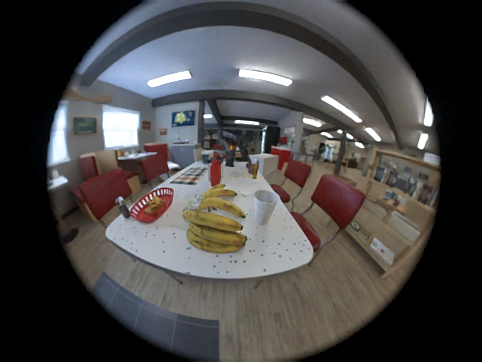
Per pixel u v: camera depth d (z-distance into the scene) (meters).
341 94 1.341
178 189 0.484
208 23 0.307
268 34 0.550
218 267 0.161
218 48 0.844
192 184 0.563
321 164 6.576
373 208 0.487
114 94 0.736
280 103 2.655
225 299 0.344
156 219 0.254
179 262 0.149
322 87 1.441
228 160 1.008
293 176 1.100
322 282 0.369
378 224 0.662
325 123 3.779
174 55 0.772
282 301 0.314
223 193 0.433
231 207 0.336
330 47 0.359
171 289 0.307
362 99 1.037
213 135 4.510
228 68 1.416
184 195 0.439
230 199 0.455
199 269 0.147
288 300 0.312
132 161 1.865
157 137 2.803
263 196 0.346
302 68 1.097
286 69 1.260
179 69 1.186
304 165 0.964
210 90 2.346
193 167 0.911
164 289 0.282
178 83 1.702
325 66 0.814
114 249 0.309
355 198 0.342
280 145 4.795
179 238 0.216
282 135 4.176
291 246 0.220
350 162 6.865
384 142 2.280
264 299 0.348
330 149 7.735
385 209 0.352
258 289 0.431
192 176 0.685
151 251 0.145
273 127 4.586
